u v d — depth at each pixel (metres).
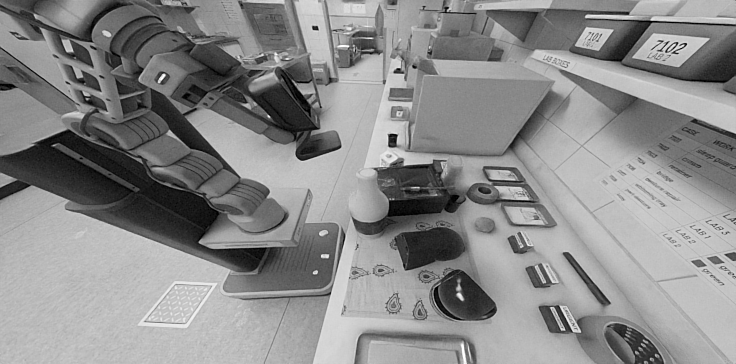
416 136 0.782
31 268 1.198
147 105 0.391
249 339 0.974
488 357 0.350
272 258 1.057
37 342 0.943
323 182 1.866
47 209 1.535
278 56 2.271
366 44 7.479
